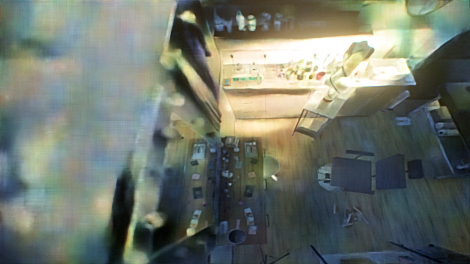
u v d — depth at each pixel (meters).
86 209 0.422
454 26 1.611
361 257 1.791
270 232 2.132
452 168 2.218
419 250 1.966
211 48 1.585
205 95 1.214
